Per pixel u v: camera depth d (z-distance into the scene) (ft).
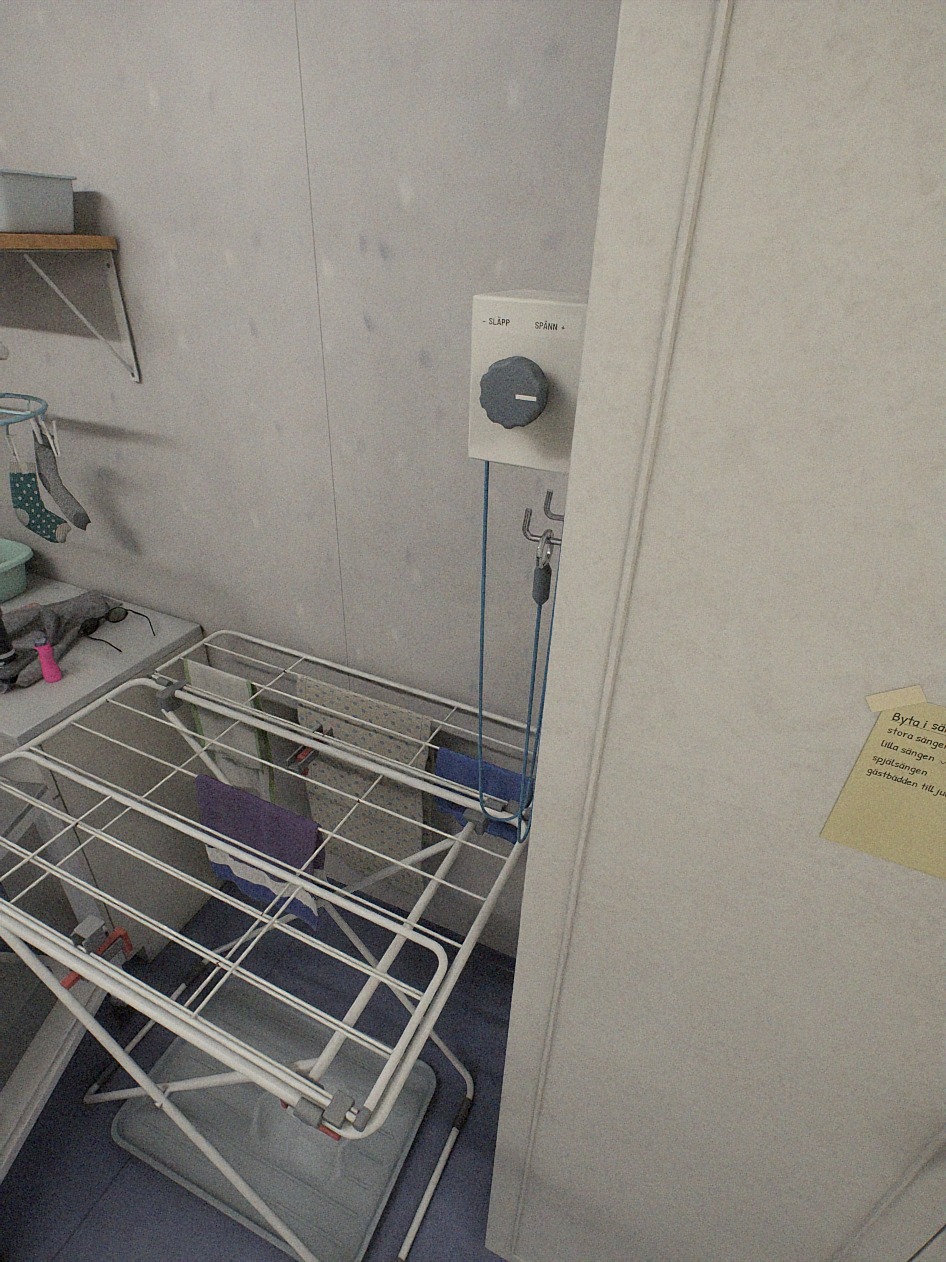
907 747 1.538
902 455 1.277
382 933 6.246
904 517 1.324
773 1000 2.099
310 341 3.871
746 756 1.728
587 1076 2.747
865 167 1.109
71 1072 5.129
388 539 4.306
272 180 3.519
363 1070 5.210
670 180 1.227
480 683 2.374
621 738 1.868
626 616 1.684
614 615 1.696
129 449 4.911
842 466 1.328
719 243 1.241
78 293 4.423
